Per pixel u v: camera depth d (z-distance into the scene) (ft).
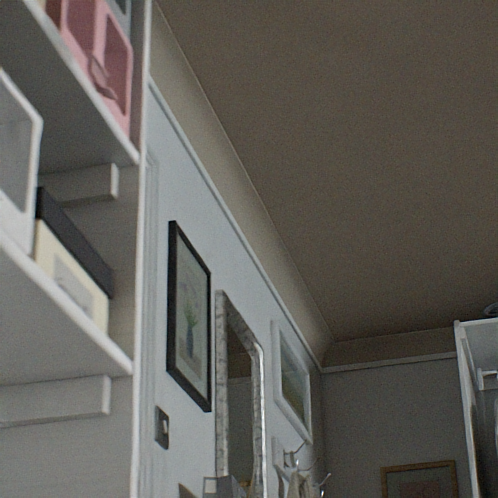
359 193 11.883
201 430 9.649
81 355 3.959
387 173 11.536
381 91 10.266
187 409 9.345
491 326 13.280
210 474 9.716
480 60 9.875
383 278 13.694
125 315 4.273
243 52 9.720
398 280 13.752
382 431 14.937
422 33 9.530
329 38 9.570
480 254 13.183
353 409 15.191
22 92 4.117
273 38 9.557
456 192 11.902
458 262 13.355
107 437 4.056
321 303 14.295
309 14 9.285
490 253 13.165
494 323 13.204
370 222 12.445
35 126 3.622
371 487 14.625
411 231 12.648
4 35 3.822
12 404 4.159
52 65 3.978
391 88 10.227
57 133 4.360
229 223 11.717
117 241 4.440
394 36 9.560
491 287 13.984
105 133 4.368
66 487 4.008
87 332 3.786
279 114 10.563
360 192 11.865
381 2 9.165
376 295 14.118
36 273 3.432
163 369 8.882
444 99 10.394
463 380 12.942
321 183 11.687
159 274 9.141
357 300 14.237
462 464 14.438
